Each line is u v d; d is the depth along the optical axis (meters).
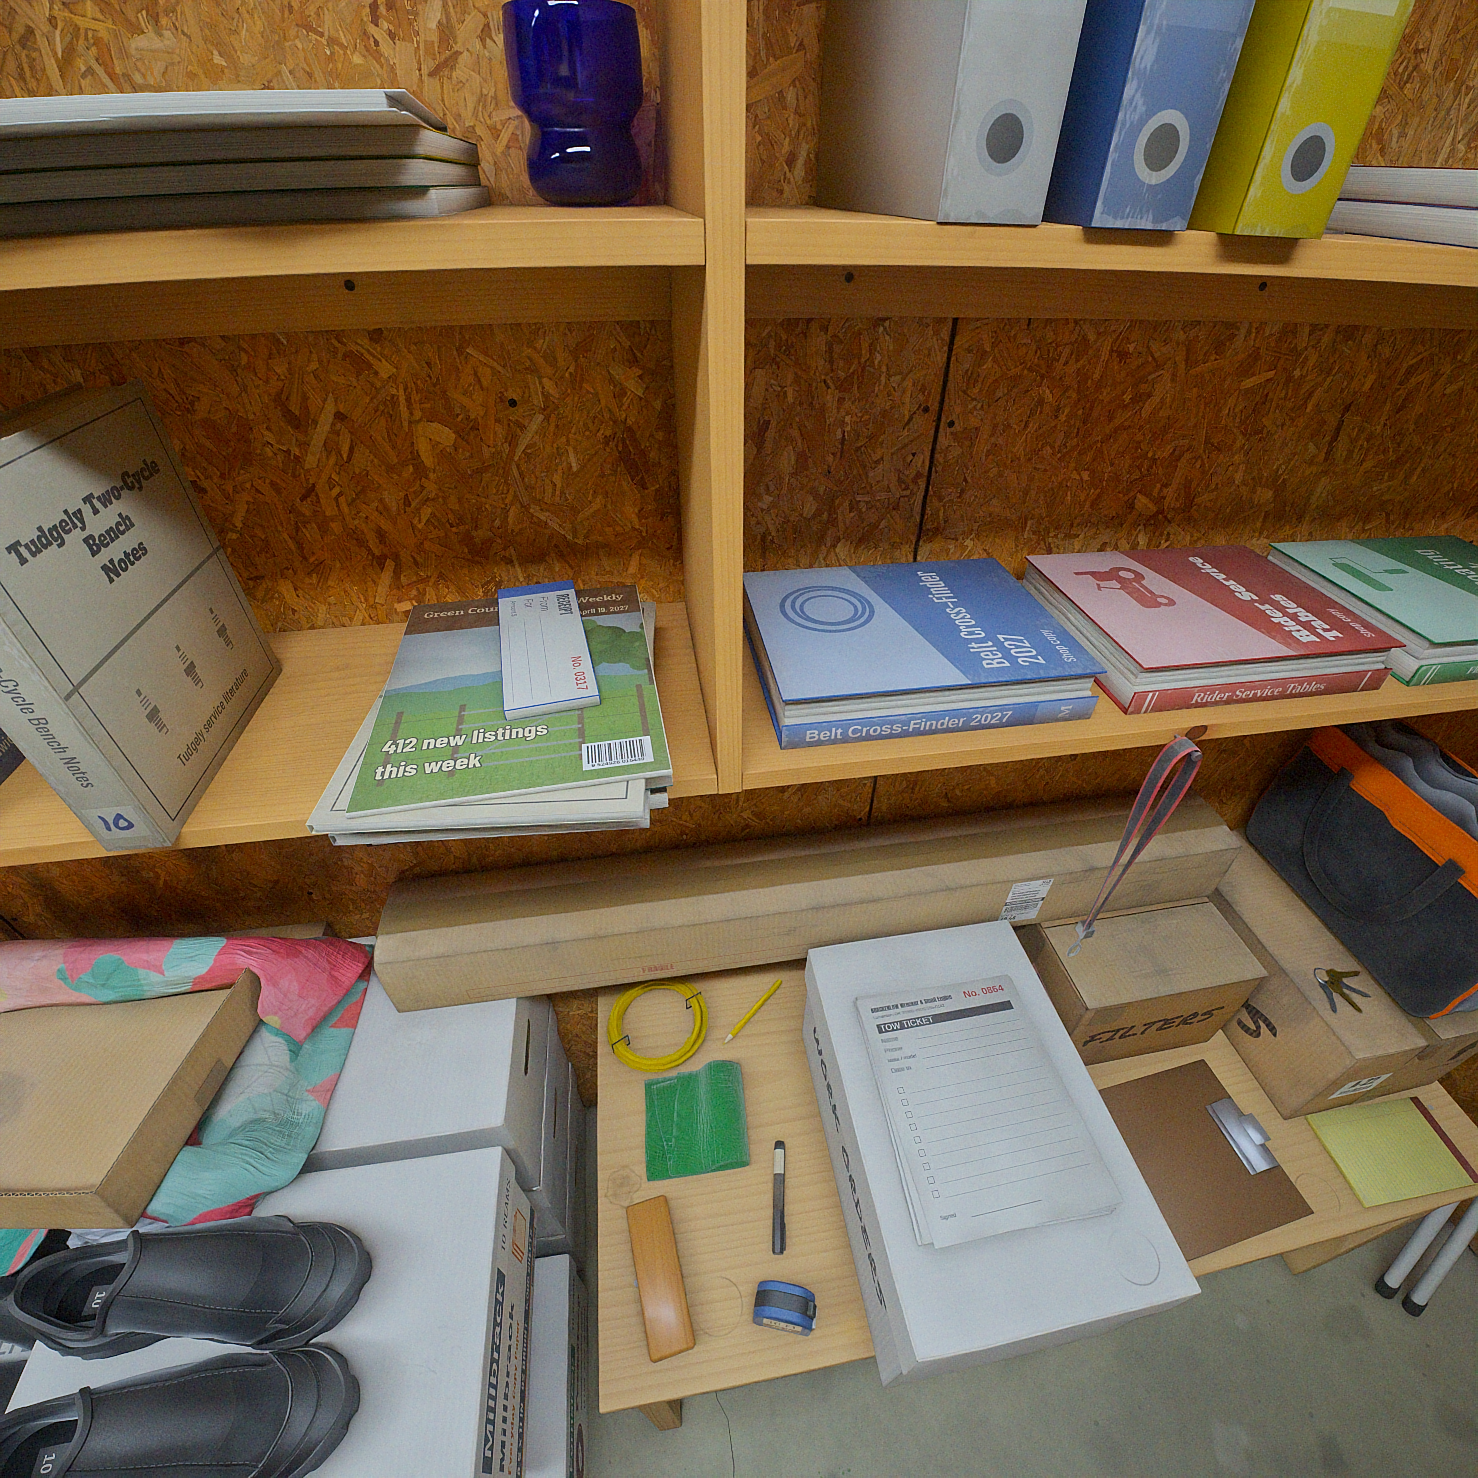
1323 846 1.029
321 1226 0.687
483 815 0.434
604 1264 0.869
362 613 0.700
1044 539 0.778
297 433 0.585
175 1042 0.789
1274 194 0.327
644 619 0.625
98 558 0.426
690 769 0.542
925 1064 0.825
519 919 0.897
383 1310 0.672
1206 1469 1.065
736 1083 1.020
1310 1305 1.234
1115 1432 1.104
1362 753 0.970
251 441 0.583
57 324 0.490
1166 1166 0.959
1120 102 0.299
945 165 0.310
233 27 0.424
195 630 0.518
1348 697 0.629
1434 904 0.871
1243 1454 1.077
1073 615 0.670
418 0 0.432
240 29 0.425
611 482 0.659
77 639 0.405
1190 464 0.746
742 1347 0.806
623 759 0.469
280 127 0.290
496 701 0.518
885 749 0.563
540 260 0.309
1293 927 1.046
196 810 0.499
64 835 0.477
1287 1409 1.120
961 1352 0.624
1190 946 1.012
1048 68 0.292
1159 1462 1.073
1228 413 0.714
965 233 0.331
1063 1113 0.780
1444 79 0.545
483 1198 0.753
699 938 0.920
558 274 0.529
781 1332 0.817
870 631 0.611
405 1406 0.615
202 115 0.234
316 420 0.582
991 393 0.663
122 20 0.411
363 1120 0.815
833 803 1.002
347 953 0.920
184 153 0.289
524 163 0.497
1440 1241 1.307
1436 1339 1.186
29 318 0.484
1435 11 0.513
